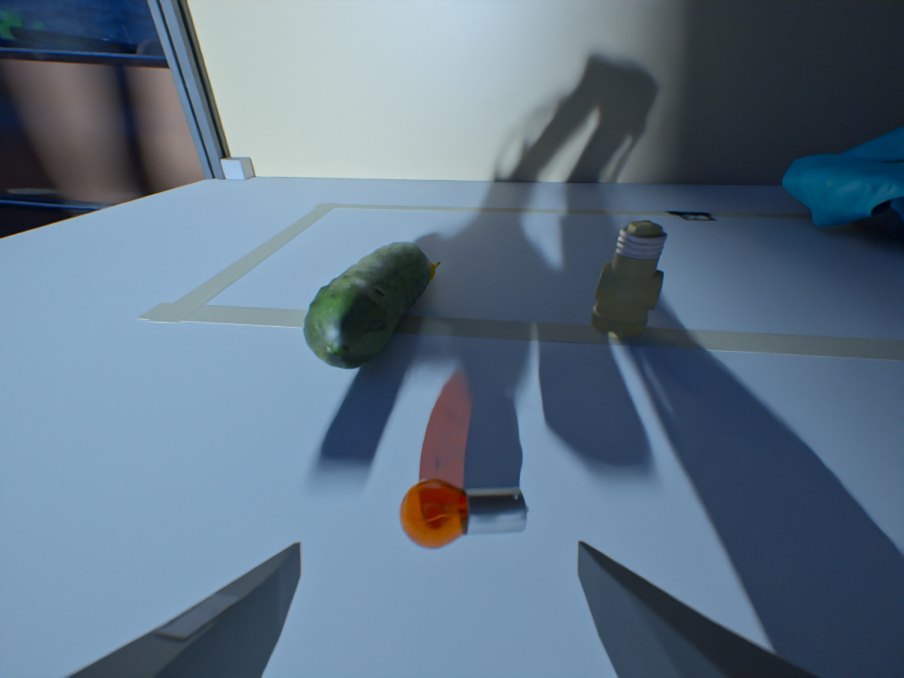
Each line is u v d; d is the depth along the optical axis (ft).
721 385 0.695
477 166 2.317
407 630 0.378
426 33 1.999
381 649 0.365
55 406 0.651
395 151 2.319
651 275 0.766
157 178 2.955
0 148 2.988
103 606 0.398
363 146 2.323
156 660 0.210
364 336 0.660
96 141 2.881
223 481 0.523
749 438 0.588
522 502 0.439
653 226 0.734
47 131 2.889
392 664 0.356
